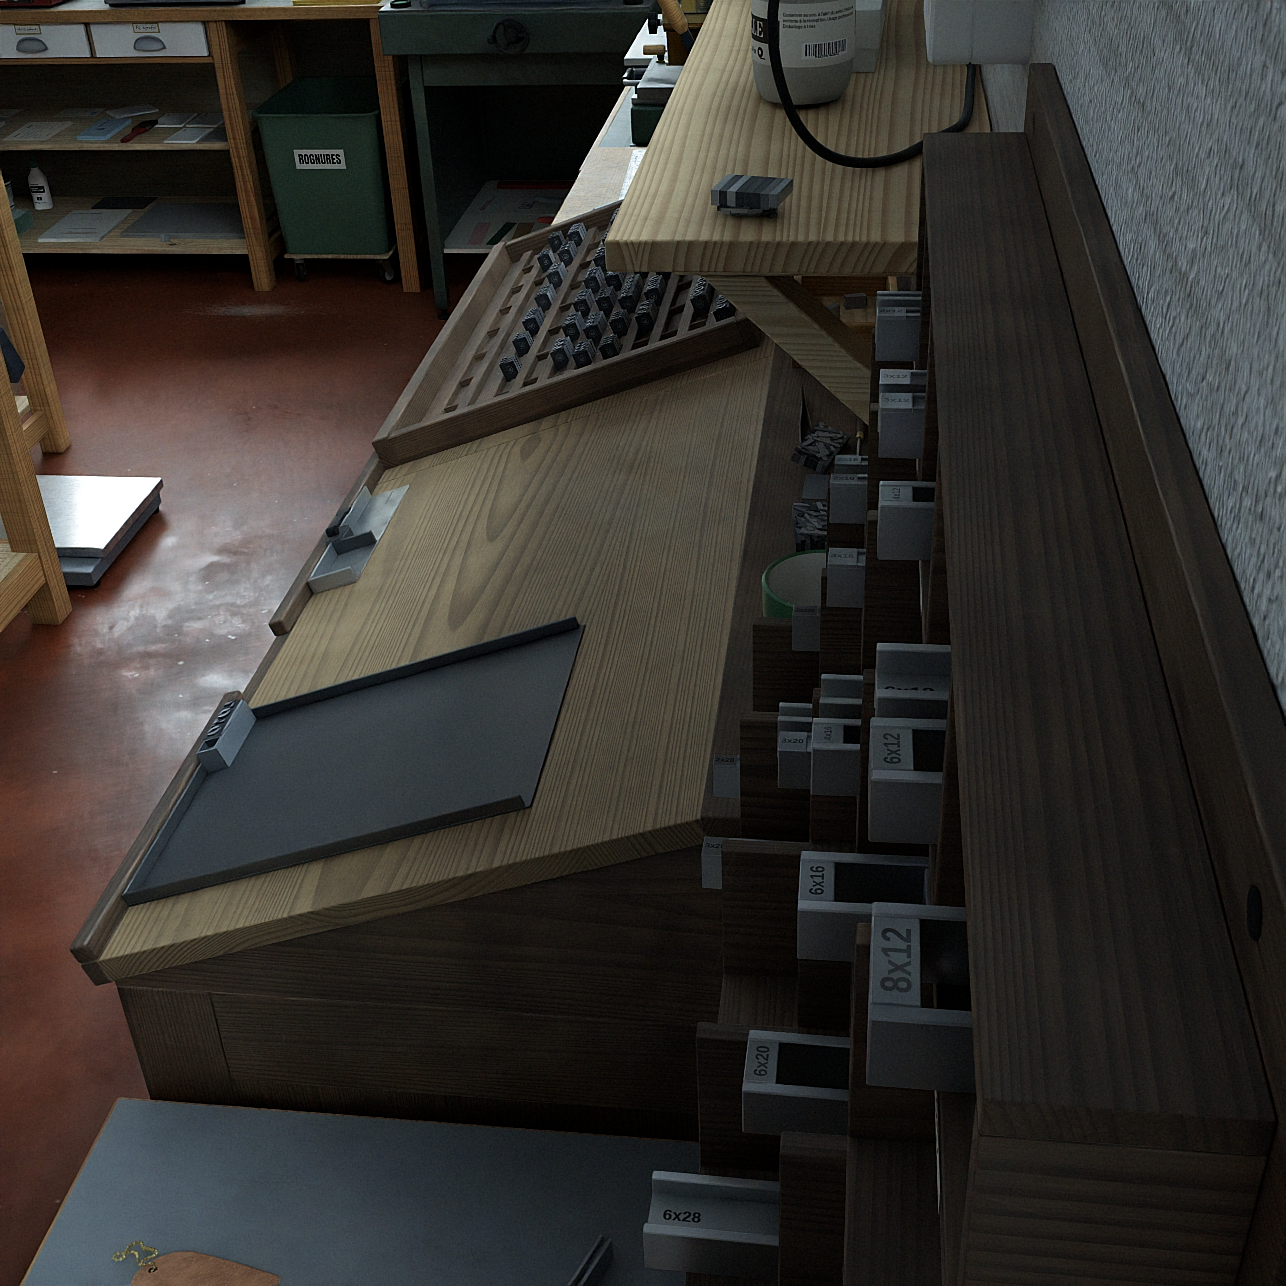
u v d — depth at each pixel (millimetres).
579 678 1195
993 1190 246
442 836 1085
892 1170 415
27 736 3132
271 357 4729
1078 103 577
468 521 1544
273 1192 1093
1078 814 290
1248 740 266
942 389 450
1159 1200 243
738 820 983
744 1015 675
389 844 1103
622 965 1071
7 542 3433
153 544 3778
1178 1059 241
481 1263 1039
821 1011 557
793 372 1556
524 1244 1050
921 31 1209
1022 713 317
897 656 445
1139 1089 236
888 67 1119
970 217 575
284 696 1374
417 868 1064
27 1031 2465
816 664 812
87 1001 2514
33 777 3018
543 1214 1070
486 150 5336
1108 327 421
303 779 1229
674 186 904
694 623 1197
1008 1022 248
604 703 1150
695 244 826
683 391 1610
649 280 1871
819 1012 558
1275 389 287
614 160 2974
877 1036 331
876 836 405
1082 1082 238
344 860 1109
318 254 5161
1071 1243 250
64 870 2785
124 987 1147
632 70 3308
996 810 292
